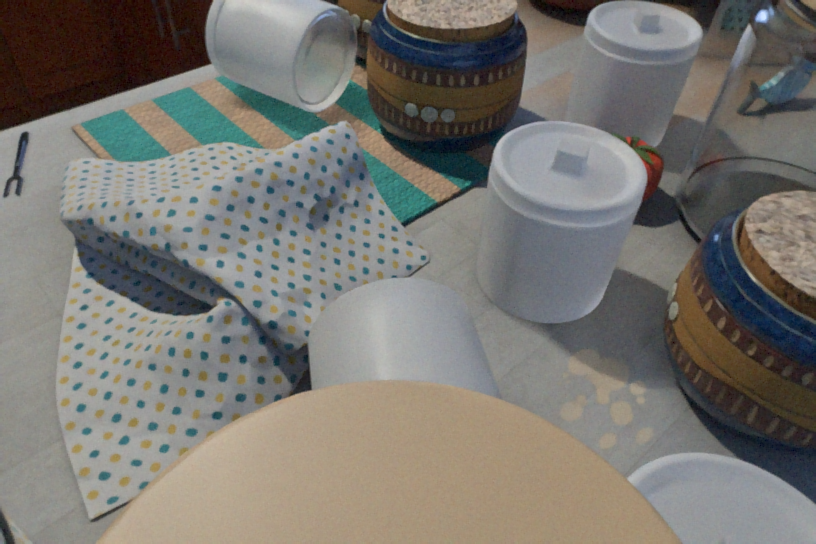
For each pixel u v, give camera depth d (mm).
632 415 367
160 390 348
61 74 2044
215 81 596
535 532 138
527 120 582
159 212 370
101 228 388
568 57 671
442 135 504
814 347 294
